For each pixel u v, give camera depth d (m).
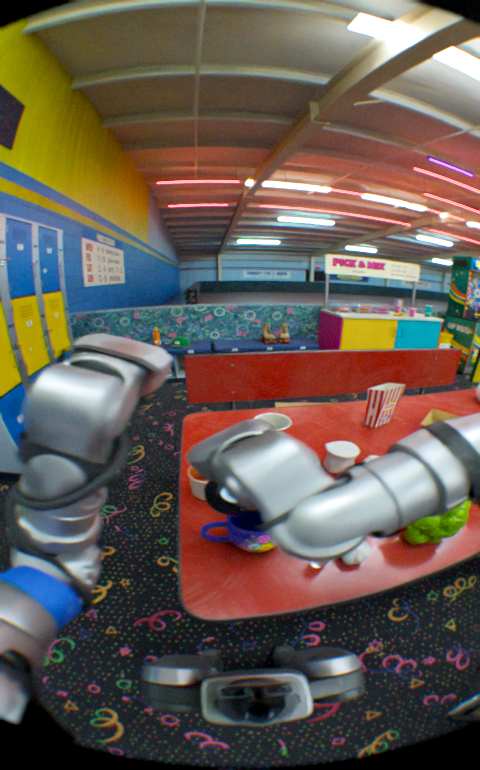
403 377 1.444
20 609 0.080
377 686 0.283
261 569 0.378
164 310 2.962
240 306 3.060
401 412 0.928
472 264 2.663
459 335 3.120
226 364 1.270
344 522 0.124
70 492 0.138
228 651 0.519
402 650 0.430
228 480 0.155
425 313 2.908
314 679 0.160
